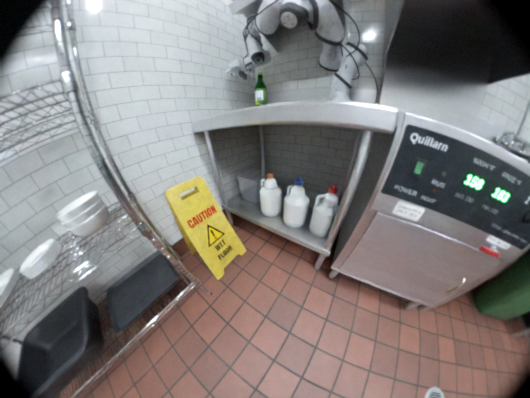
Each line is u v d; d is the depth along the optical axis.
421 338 0.330
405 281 0.390
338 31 0.259
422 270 0.323
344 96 0.478
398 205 0.298
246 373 0.352
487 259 0.142
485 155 0.099
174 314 0.532
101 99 0.237
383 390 0.214
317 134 0.907
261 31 0.334
